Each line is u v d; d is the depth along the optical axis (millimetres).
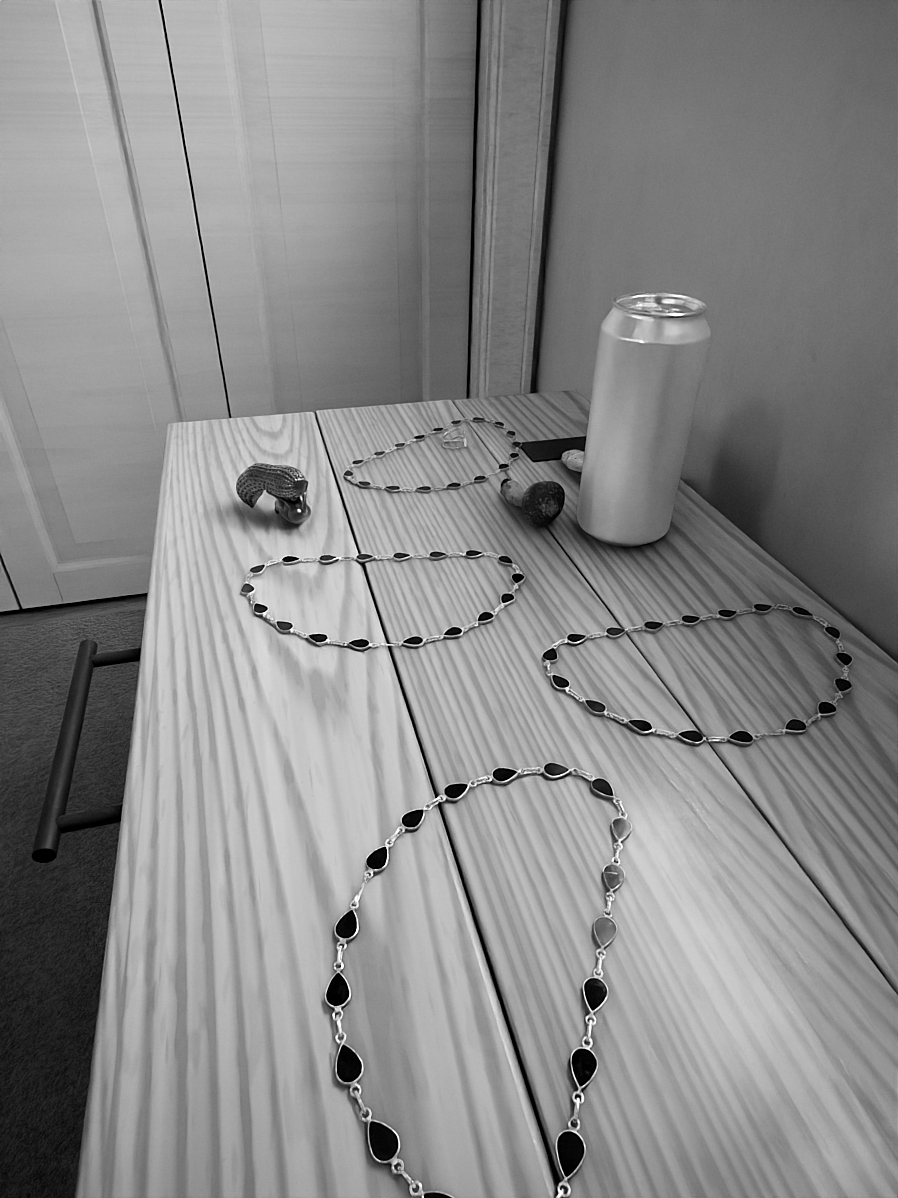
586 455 501
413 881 301
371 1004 261
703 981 269
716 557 509
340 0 877
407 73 937
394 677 404
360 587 474
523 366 1144
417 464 627
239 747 360
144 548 1206
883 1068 247
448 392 1181
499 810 331
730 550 517
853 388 559
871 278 530
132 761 352
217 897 295
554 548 517
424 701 388
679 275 757
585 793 339
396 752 359
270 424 695
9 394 1027
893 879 305
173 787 340
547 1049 250
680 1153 227
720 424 725
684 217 736
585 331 983
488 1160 225
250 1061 246
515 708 385
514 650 424
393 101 946
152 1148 226
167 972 270
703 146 693
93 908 790
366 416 714
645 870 307
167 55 864
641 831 323
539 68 930
